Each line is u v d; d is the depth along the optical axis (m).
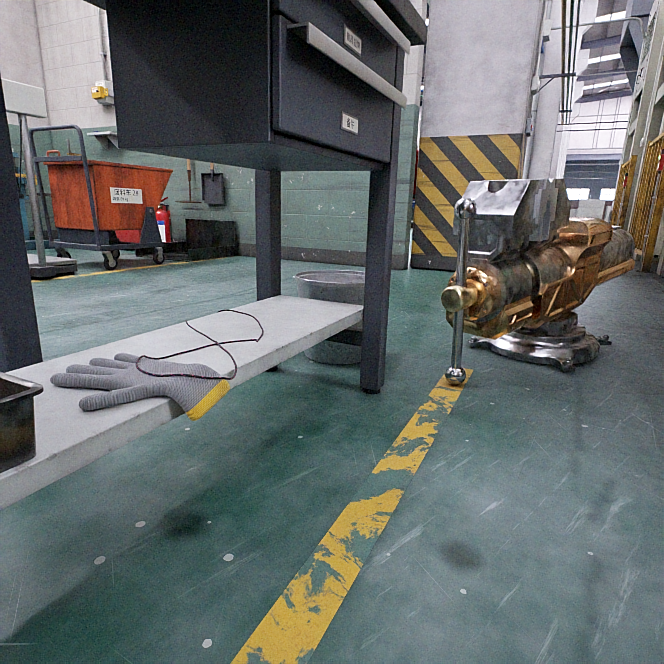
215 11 0.604
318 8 0.645
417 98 3.264
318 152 0.735
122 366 0.627
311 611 0.525
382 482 0.778
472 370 1.344
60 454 0.440
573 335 1.429
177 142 0.681
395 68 0.947
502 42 3.046
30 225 4.952
